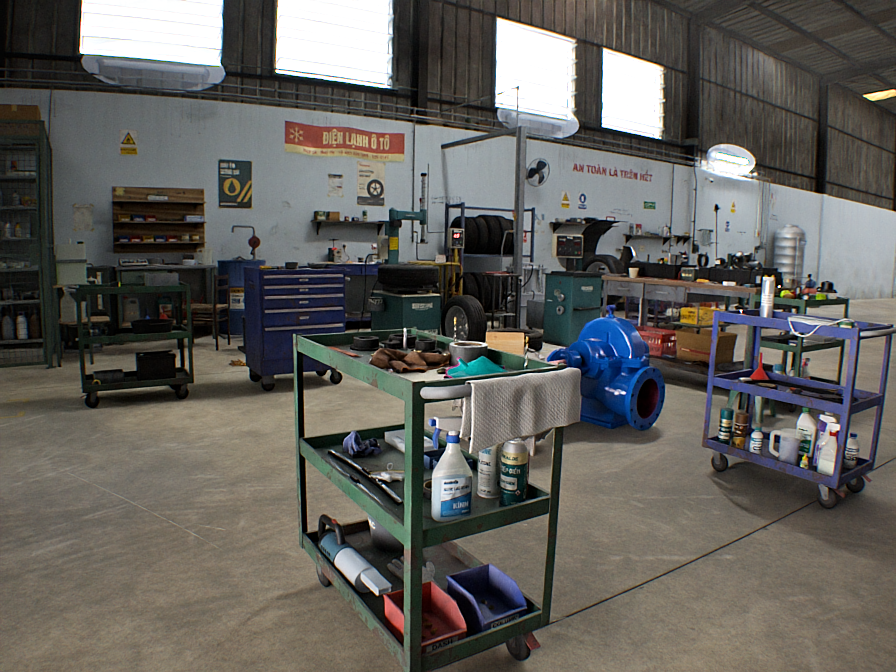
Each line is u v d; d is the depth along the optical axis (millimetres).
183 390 4242
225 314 6598
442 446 1933
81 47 6520
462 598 1565
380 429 2050
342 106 7979
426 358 1594
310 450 1808
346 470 1750
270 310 4417
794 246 13339
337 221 8049
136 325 4093
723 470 2974
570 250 7157
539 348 6547
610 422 3798
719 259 5014
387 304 6266
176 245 7200
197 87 7013
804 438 2844
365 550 1935
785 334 4465
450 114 8889
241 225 7209
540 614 1534
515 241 7588
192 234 7172
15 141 4756
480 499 1564
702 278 5043
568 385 1341
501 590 1648
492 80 9458
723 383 2908
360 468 1740
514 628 1492
